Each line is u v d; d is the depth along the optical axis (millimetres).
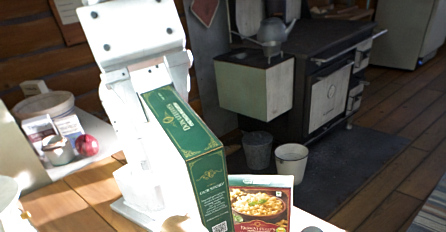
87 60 1676
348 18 2395
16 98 1531
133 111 317
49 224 730
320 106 2080
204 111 2353
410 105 2901
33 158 825
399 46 3429
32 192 843
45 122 1045
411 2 3140
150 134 598
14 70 1475
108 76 306
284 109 1992
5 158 780
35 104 1267
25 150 803
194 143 260
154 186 642
